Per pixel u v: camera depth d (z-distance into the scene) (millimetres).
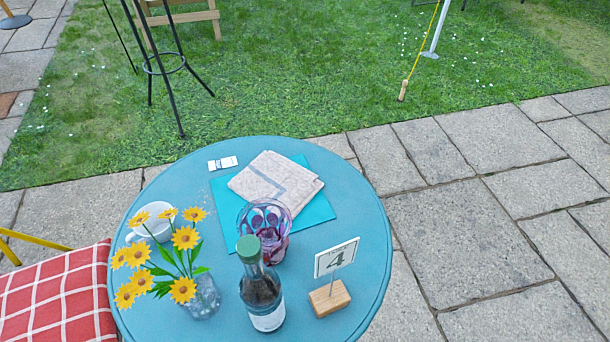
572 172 1793
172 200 793
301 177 813
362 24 2916
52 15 3057
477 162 1841
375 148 1916
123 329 604
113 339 808
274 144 917
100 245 963
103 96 2243
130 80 2366
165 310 626
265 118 2089
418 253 1483
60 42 2724
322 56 2570
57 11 3112
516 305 1333
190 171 853
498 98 2216
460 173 1789
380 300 638
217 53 2604
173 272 675
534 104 2178
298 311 624
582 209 1636
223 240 722
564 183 1743
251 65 2461
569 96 2234
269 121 2070
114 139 1935
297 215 760
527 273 1420
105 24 2930
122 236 729
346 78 2374
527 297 1353
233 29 2862
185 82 2348
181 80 2364
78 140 1963
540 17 2995
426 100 2190
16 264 968
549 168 1813
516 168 1812
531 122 2061
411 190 1720
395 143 1942
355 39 2742
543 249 1494
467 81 2346
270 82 2345
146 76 2382
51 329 789
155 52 1690
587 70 2432
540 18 2982
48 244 960
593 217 1605
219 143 922
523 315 1307
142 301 637
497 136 1979
